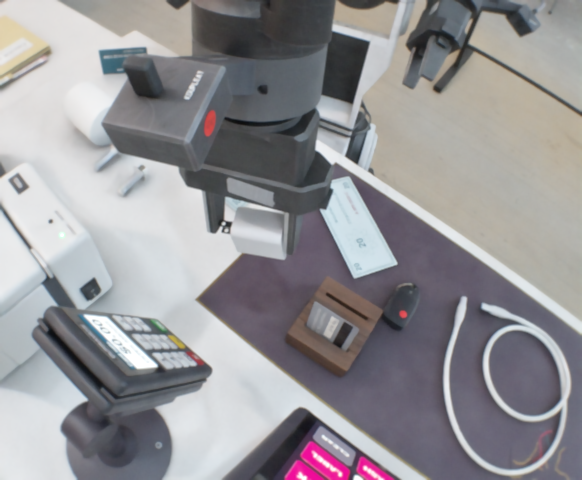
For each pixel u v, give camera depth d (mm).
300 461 279
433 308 595
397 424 508
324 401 515
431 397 529
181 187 656
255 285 586
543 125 2022
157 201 639
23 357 483
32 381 483
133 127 180
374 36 677
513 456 494
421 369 547
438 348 565
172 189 653
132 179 637
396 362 550
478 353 566
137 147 191
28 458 435
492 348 571
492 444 501
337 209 663
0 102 757
